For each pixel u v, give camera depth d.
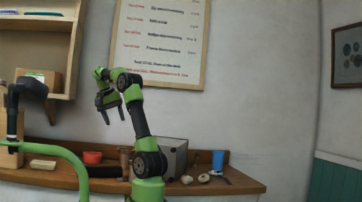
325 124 1.702
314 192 1.701
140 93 0.855
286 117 1.725
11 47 1.343
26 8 1.356
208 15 1.580
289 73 1.726
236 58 1.640
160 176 0.783
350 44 1.487
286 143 1.729
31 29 1.335
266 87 1.688
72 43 1.181
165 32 1.526
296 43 1.737
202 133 1.600
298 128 1.748
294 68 1.734
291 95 1.731
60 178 1.017
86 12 1.436
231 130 1.640
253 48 1.665
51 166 1.104
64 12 1.409
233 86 1.638
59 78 1.302
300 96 1.748
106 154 1.467
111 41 1.462
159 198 0.763
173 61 1.538
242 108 1.653
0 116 0.994
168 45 1.531
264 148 1.692
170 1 1.529
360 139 1.375
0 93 0.993
